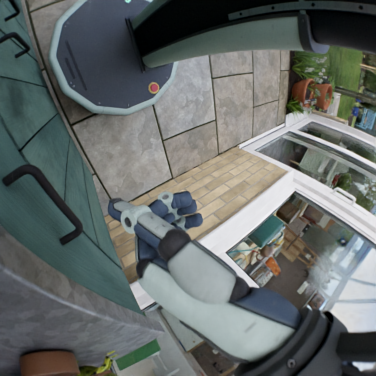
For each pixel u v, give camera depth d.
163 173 1.172
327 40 0.122
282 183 1.019
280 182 0.999
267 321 0.056
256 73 1.138
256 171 1.152
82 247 0.234
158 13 0.297
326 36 0.117
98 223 0.425
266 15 0.149
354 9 0.059
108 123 0.797
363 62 3.146
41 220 0.154
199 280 0.068
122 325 0.160
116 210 0.098
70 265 0.167
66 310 0.097
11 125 0.149
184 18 0.259
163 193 0.127
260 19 0.160
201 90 0.986
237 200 0.980
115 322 0.147
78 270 0.179
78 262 0.192
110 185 0.987
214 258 0.076
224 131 1.285
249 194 0.998
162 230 0.084
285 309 0.061
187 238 0.083
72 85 0.445
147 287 0.081
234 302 0.064
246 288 0.071
